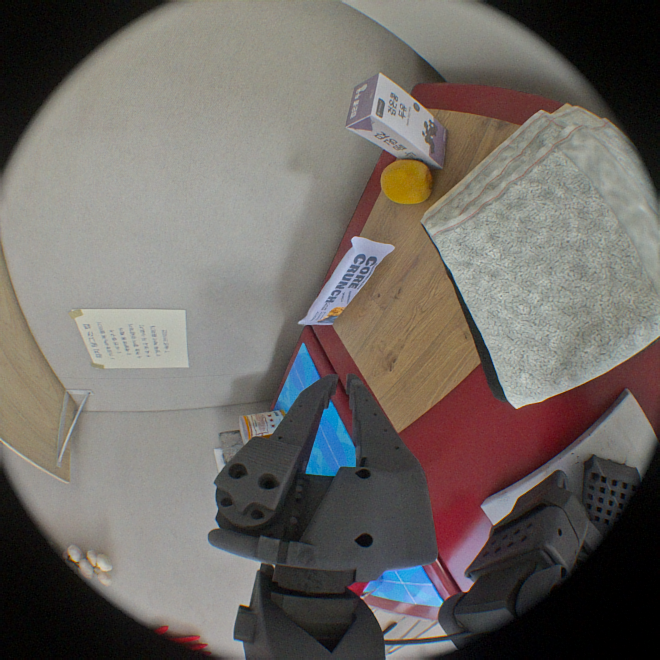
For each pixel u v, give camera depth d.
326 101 0.257
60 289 0.240
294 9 0.113
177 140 0.218
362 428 0.086
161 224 0.292
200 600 0.211
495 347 0.117
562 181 0.068
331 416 0.356
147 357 0.451
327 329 0.374
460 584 0.115
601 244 0.056
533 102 0.081
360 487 0.051
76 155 0.137
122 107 0.135
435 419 0.202
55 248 0.196
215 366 0.578
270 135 0.273
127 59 0.080
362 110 0.133
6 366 0.125
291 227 0.405
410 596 0.159
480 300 0.124
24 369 0.186
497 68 0.118
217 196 0.308
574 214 0.067
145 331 0.405
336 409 0.350
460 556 0.134
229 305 0.467
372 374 0.280
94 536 0.193
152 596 0.151
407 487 0.056
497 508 0.115
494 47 0.082
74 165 0.144
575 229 0.069
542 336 0.093
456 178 0.173
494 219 0.114
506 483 0.126
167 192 0.264
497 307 0.116
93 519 0.231
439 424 0.197
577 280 0.073
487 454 0.149
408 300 0.234
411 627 0.215
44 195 0.132
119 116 0.142
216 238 0.357
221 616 0.190
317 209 0.399
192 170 0.261
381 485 0.054
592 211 0.056
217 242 0.363
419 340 0.222
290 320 0.578
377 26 0.156
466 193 0.139
